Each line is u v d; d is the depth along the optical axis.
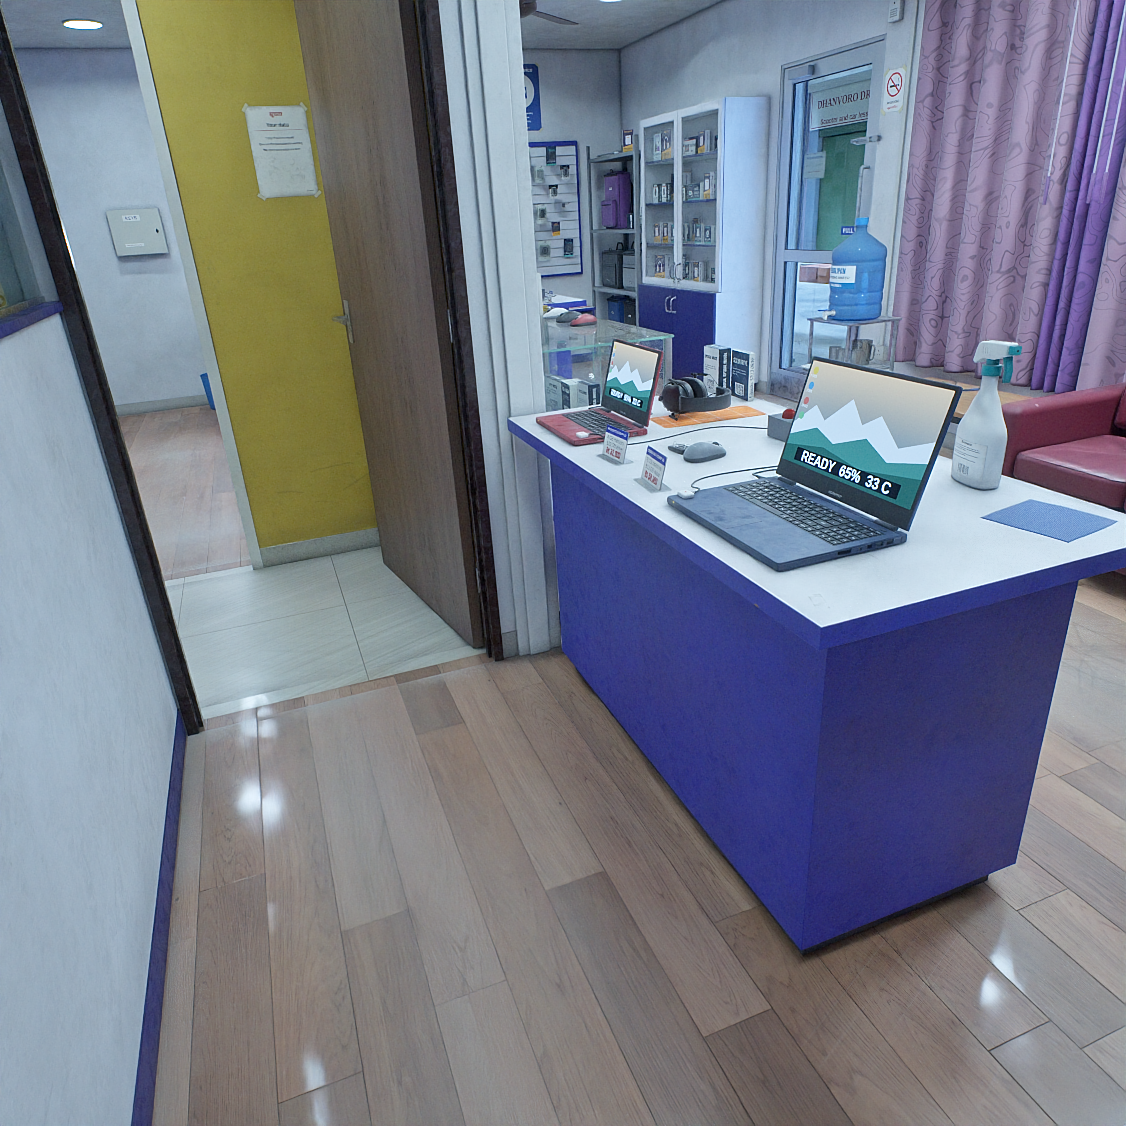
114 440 1.975
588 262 7.540
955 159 3.851
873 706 1.296
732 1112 1.271
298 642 2.802
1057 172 3.373
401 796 2.018
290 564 3.459
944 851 1.517
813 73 4.852
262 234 2.994
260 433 3.243
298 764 2.163
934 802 1.450
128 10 2.623
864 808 1.383
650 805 1.933
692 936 1.580
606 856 1.789
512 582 2.524
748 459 1.775
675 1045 1.378
